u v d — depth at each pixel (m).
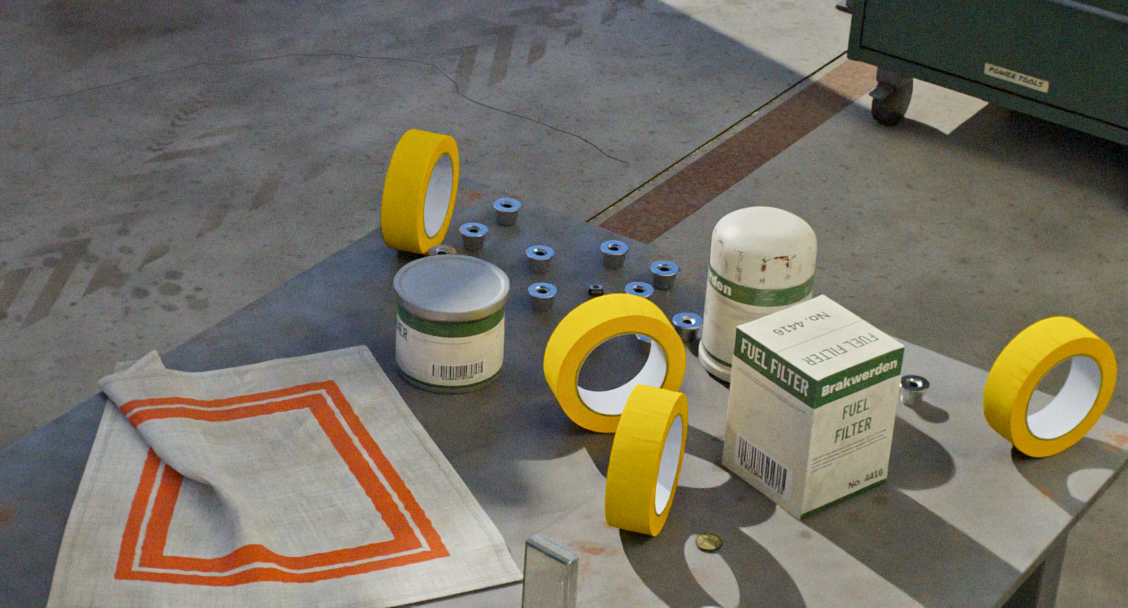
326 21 4.715
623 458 1.802
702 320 2.115
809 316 1.910
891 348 1.874
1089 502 1.938
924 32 4.252
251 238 3.954
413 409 2.003
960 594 1.821
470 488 1.909
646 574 1.823
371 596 1.779
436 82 4.501
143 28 4.643
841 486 1.908
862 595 1.813
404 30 4.697
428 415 1.997
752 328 1.890
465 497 1.894
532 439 1.974
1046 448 1.981
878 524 1.894
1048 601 2.084
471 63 4.581
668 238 4.023
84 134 4.247
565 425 1.994
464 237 2.236
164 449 1.911
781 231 2.009
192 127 4.291
